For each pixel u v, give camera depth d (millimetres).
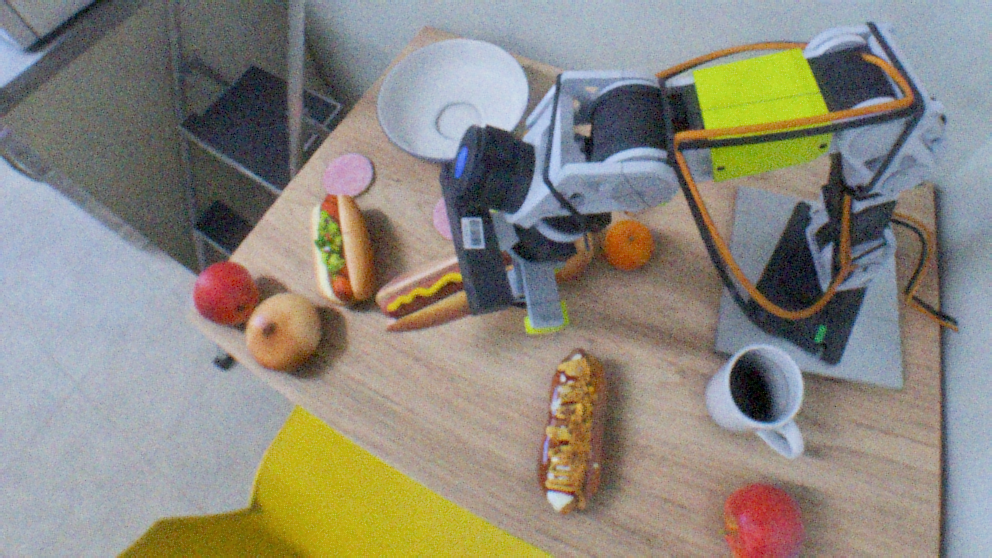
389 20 991
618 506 414
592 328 550
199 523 467
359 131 750
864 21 579
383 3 961
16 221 1298
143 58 790
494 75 785
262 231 621
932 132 302
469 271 357
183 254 953
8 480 822
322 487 603
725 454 445
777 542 338
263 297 556
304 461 621
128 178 802
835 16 593
